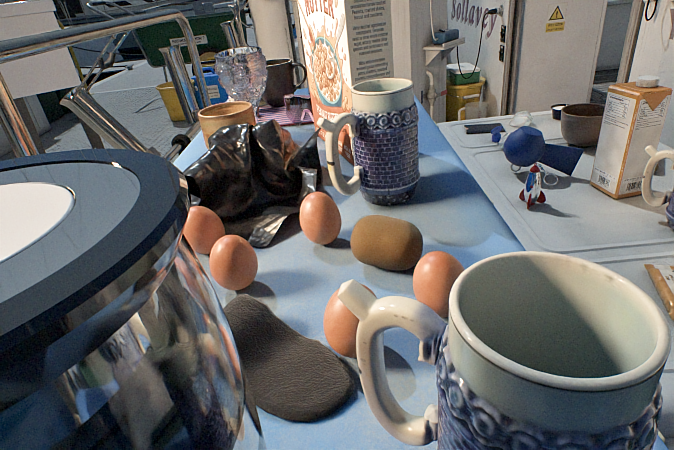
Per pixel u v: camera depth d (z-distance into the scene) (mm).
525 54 2117
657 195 782
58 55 2208
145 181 109
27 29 2102
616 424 131
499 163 978
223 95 3469
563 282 179
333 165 468
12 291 73
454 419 160
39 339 65
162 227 88
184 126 3163
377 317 192
